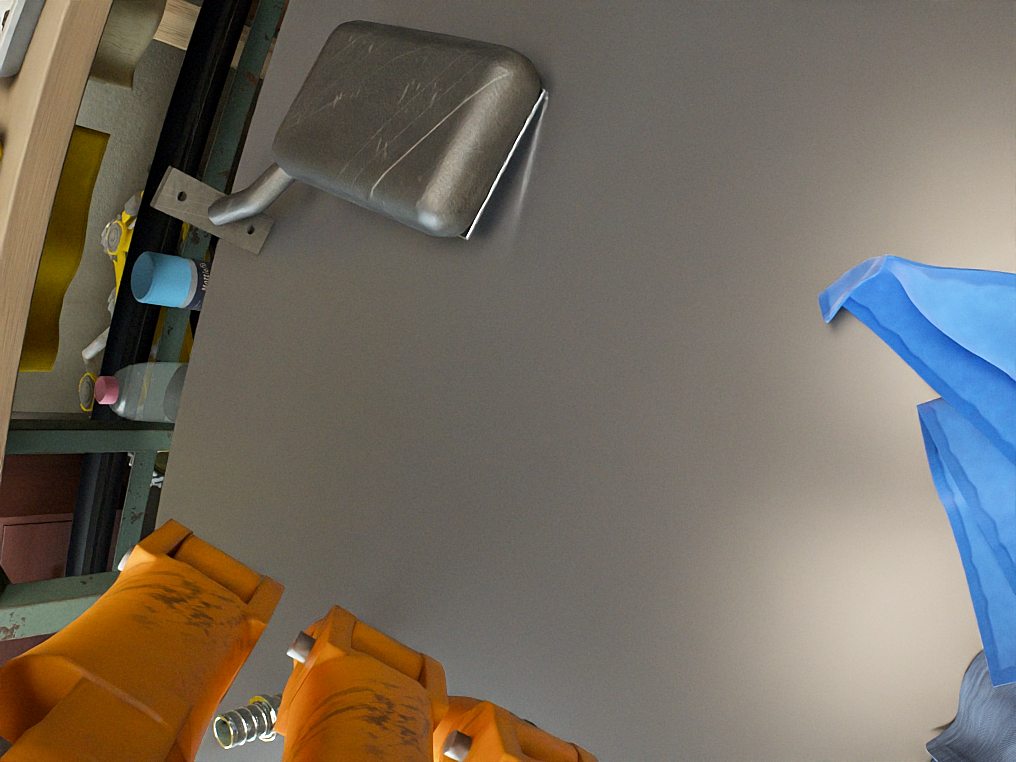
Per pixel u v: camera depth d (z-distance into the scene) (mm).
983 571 211
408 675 78
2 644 1551
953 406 213
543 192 309
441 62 298
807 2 249
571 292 300
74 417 1342
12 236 470
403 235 352
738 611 257
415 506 341
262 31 990
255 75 1011
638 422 282
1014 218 210
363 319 364
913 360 226
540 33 313
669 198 278
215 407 431
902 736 222
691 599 267
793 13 252
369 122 311
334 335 376
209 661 53
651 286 281
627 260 287
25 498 1582
